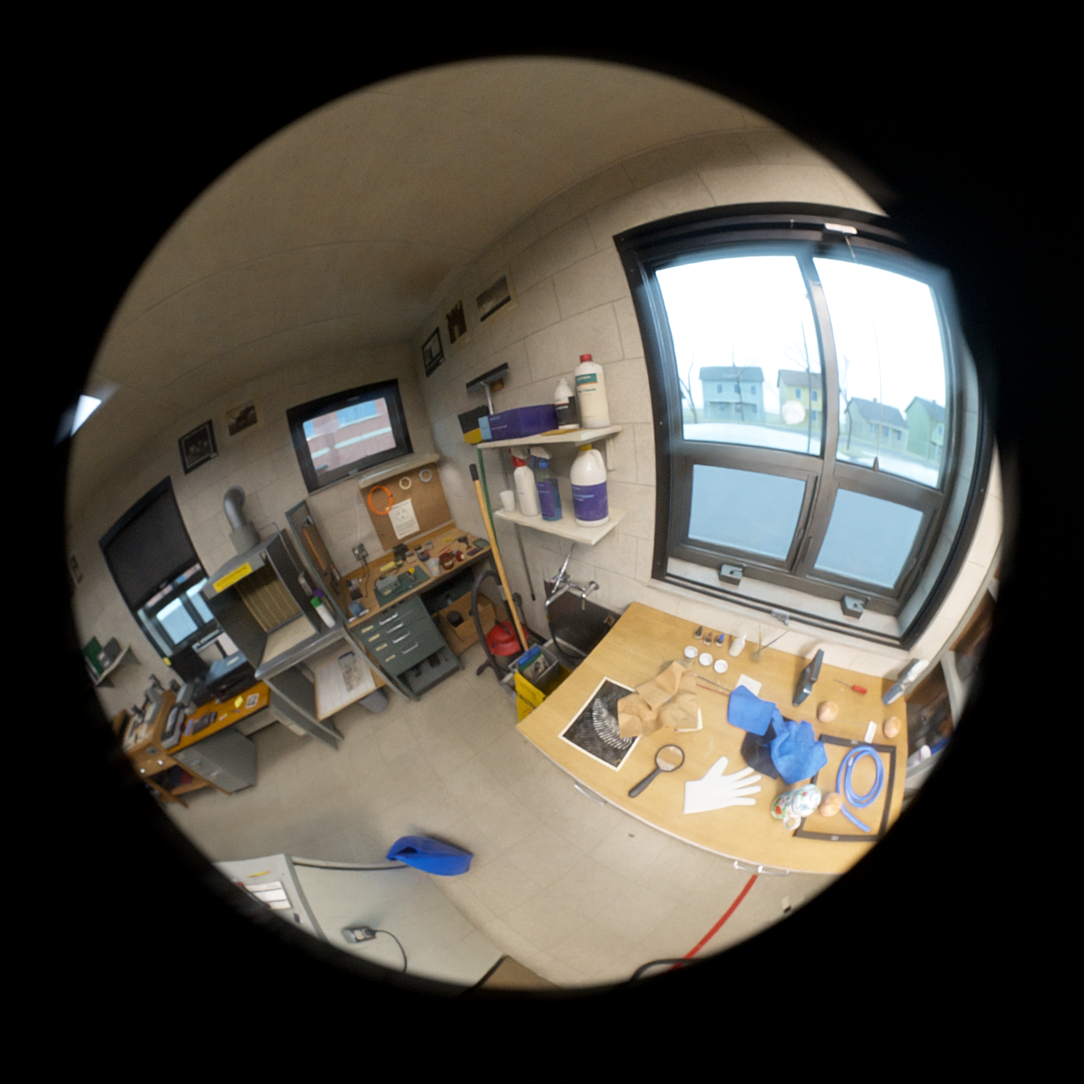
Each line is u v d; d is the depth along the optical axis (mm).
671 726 441
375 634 1155
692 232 227
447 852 351
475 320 912
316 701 1014
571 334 657
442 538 1939
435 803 694
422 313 1091
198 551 569
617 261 411
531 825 592
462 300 896
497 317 818
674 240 287
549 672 1213
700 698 493
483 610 1901
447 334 1103
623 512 813
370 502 1500
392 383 1465
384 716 1256
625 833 462
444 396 1400
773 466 518
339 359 1118
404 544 1714
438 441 1722
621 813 579
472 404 1219
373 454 1678
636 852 339
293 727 824
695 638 697
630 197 228
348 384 1232
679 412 698
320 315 624
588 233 390
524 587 1652
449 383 1297
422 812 622
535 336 754
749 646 570
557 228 426
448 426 1514
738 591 664
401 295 809
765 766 206
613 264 424
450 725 1233
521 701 1082
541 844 479
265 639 878
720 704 446
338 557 1438
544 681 1212
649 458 683
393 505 1679
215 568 686
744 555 715
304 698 982
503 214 411
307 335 711
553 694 651
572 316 617
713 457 674
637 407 637
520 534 1401
